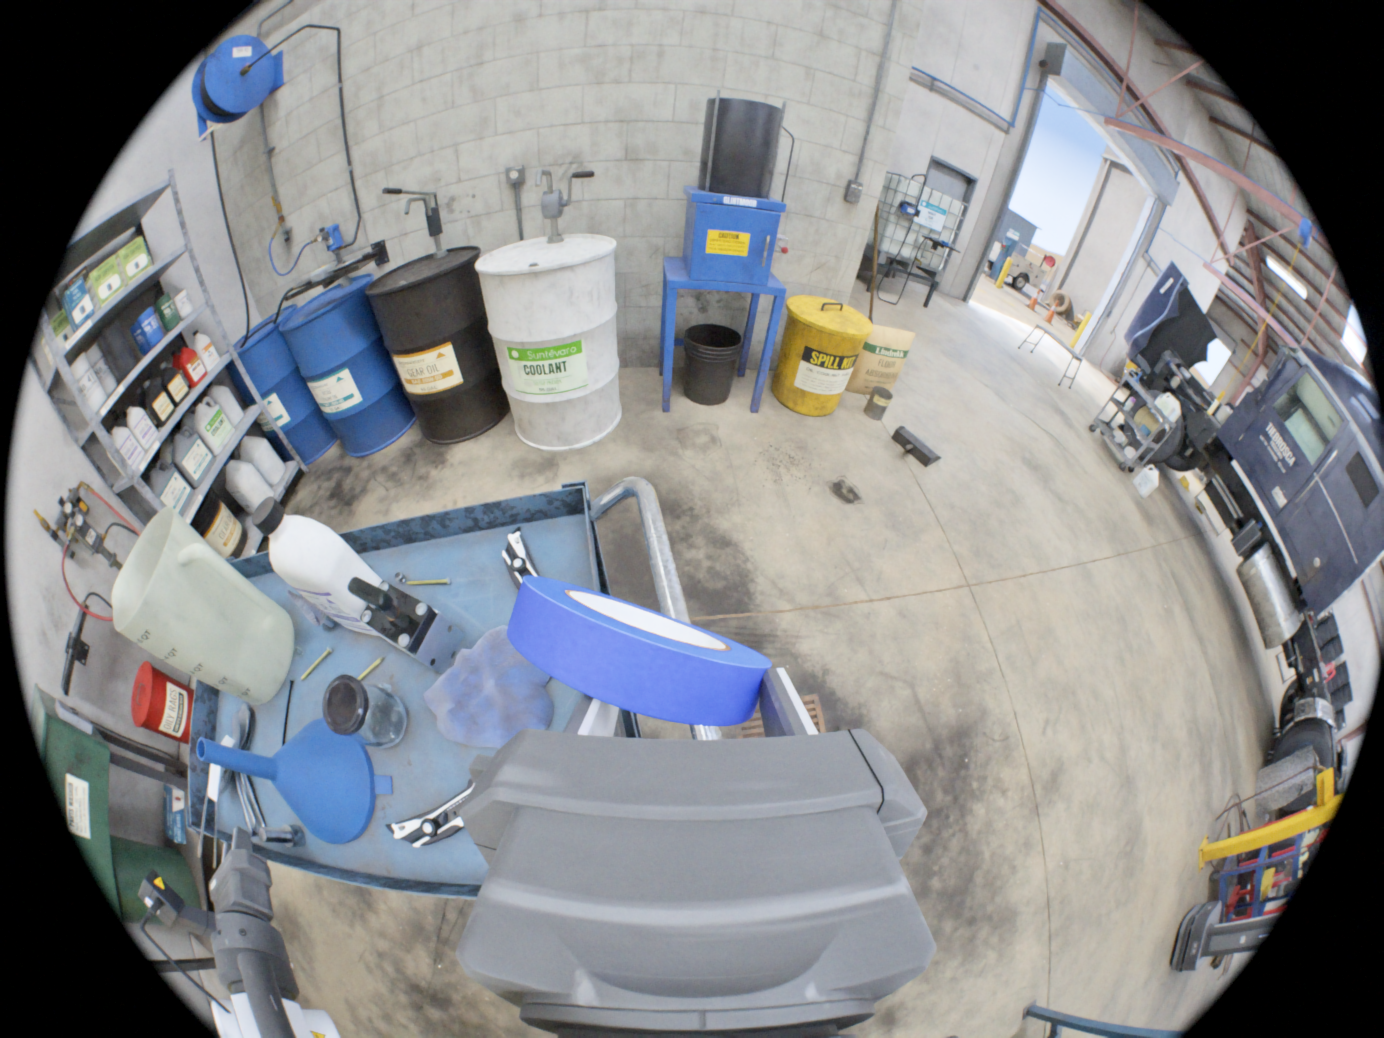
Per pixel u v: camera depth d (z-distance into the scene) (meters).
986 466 2.061
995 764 1.043
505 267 1.093
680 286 1.411
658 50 0.750
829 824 0.063
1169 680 1.193
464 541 0.483
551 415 1.570
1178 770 0.819
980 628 1.387
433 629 0.347
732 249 1.290
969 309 4.610
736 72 0.864
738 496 1.675
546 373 1.395
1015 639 1.362
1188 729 0.959
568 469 1.682
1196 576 1.835
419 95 0.635
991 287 7.216
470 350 1.447
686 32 0.677
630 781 0.073
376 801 0.272
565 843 0.057
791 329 1.768
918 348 2.997
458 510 0.450
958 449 2.114
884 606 1.420
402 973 0.436
